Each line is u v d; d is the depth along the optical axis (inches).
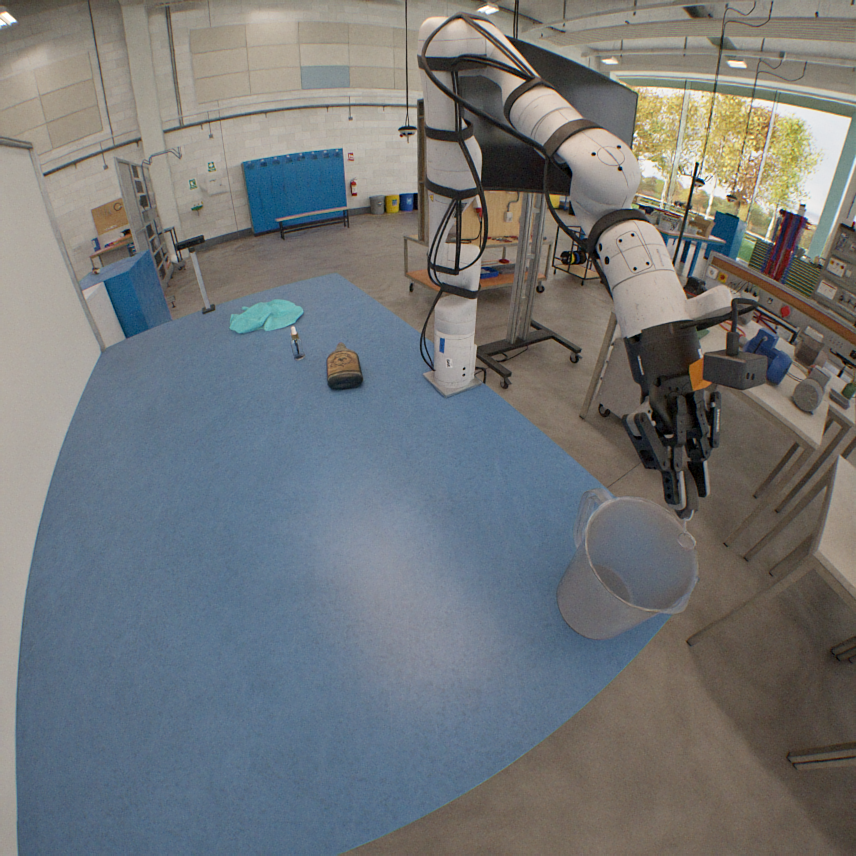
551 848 23.62
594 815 26.04
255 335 43.57
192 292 167.27
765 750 25.58
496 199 118.23
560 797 28.76
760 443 75.60
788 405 40.74
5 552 15.03
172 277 200.38
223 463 26.67
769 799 20.05
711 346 53.82
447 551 21.33
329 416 30.88
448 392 32.73
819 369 36.76
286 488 24.93
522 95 10.72
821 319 50.43
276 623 17.60
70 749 9.40
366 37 202.10
